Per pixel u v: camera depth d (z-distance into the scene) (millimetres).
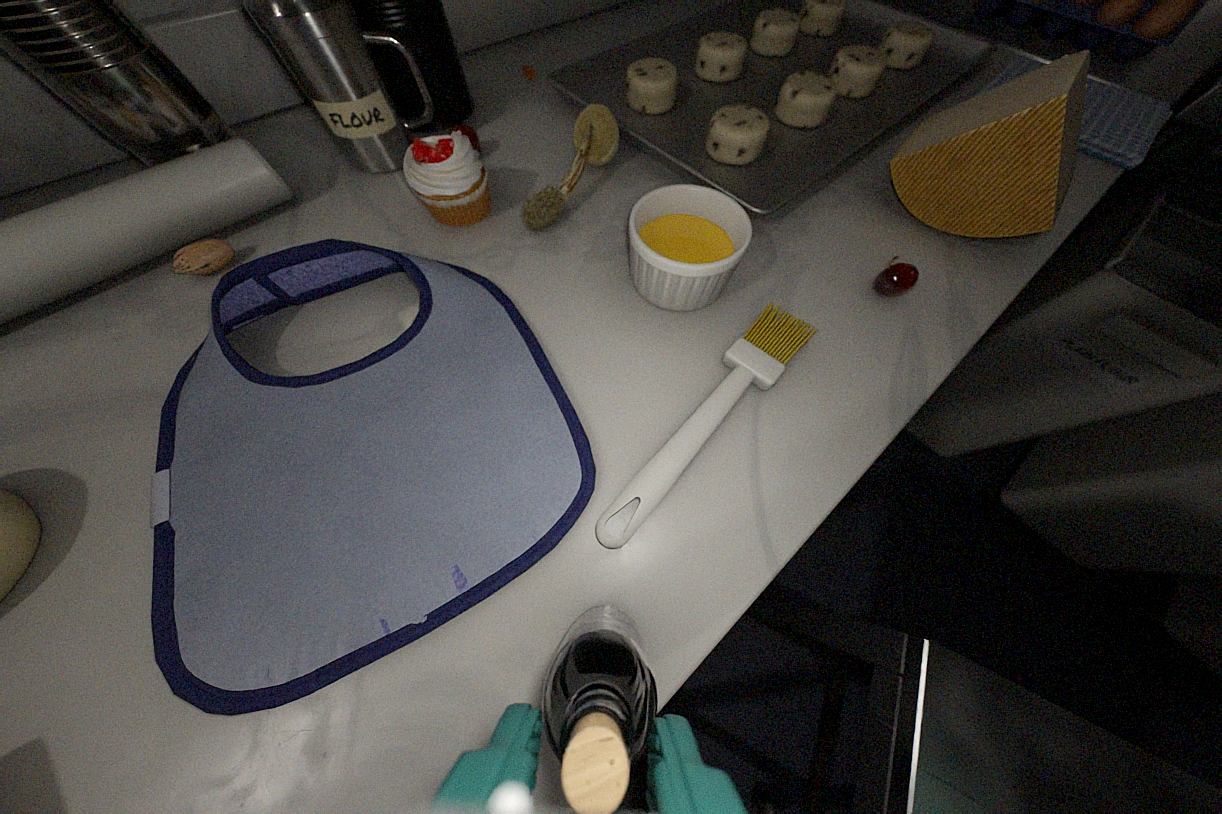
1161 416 810
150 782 140
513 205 297
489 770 65
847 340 243
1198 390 588
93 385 215
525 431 203
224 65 310
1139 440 799
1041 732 199
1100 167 341
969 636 940
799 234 289
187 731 146
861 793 214
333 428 202
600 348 235
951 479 1128
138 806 137
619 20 464
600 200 302
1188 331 557
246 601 162
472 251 272
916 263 277
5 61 249
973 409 889
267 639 156
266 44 316
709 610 170
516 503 184
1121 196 542
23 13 187
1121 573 1017
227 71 313
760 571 178
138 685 153
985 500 1072
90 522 181
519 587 172
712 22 442
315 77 246
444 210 266
